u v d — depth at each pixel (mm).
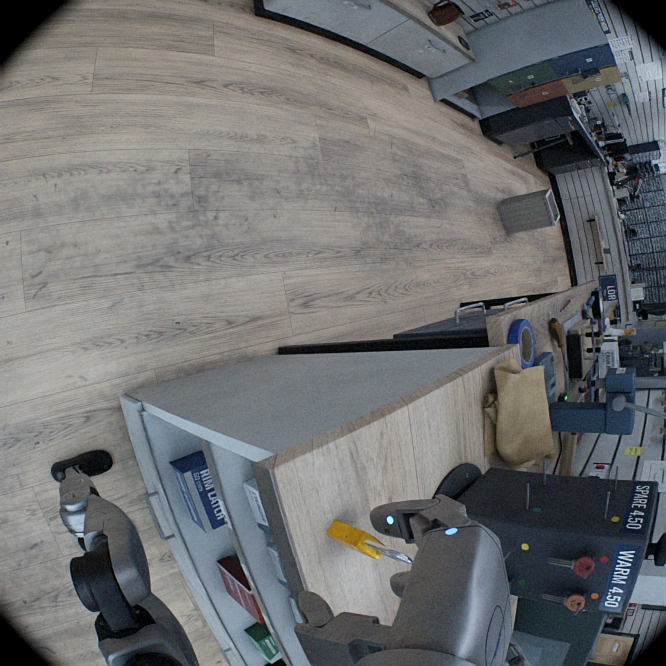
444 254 2188
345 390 582
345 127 1700
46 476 826
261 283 1372
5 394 766
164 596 1014
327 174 1607
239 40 1294
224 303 1271
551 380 840
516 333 753
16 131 742
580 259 4130
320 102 1599
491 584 124
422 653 92
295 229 1482
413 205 2016
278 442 392
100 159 963
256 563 607
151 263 1099
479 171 2654
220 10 1215
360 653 131
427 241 2078
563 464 1064
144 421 755
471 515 410
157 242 1112
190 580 910
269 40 1401
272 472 313
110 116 967
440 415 478
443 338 891
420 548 156
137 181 1057
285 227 1450
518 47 1742
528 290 3122
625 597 259
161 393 842
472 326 919
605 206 3705
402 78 2084
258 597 601
